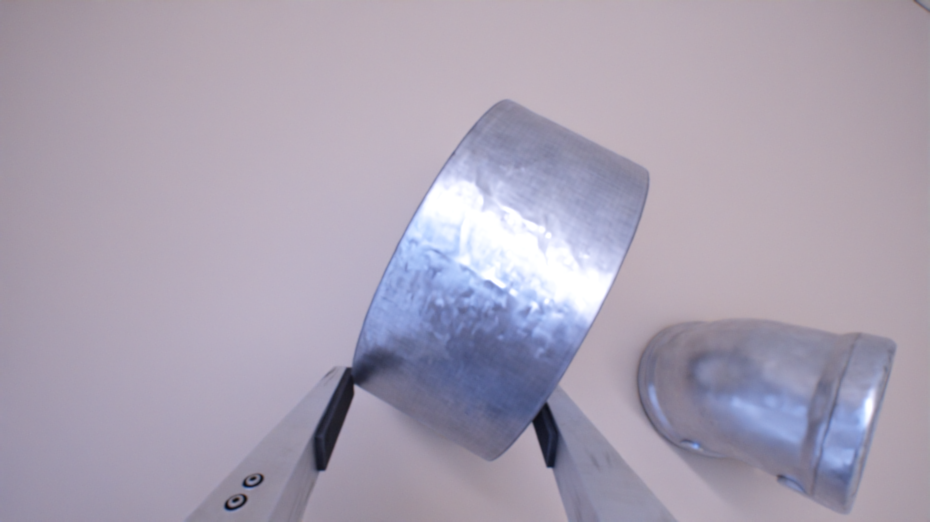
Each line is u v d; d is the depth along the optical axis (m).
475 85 0.237
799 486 0.136
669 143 0.235
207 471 0.174
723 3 0.268
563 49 0.248
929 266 0.225
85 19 0.231
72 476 0.170
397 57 0.238
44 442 0.172
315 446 0.094
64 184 0.204
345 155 0.219
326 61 0.234
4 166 0.204
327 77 0.231
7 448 0.171
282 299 0.195
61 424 0.175
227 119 0.220
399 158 0.220
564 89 0.240
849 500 0.123
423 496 0.177
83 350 0.183
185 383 0.182
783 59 0.258
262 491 0.075
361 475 0.177
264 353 0.188
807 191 0.232
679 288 0.211
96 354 0.183
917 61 0.265
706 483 0.186
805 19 0.269
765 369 0.139
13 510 0.165
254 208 0.207
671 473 0.186
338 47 0.237
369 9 0.246
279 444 0.088
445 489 0.178
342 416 0.111
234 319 0.191
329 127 0.223
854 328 0.212
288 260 0.201
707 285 0.213
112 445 0.174
